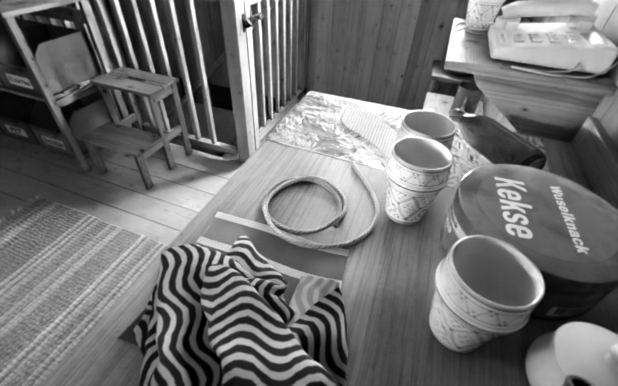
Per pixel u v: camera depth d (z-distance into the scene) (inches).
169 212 67.55
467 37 30.51
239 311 12.44
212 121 75.83
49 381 11.99
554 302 13.50
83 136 70.18
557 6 26.55
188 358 12.13
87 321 49.42
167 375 11.27
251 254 15.80
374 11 83.42
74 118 72.27
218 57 109.04
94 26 69.16
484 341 11.91
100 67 76.66
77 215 65.74
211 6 99.02
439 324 12.84
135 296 14.66
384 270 16.16
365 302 14.82
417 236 17.92
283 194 20.16
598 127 23.08
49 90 64.22
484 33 31.72
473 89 64.11
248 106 71.76
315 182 20.93
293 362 11.53
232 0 57.08
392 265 16.41
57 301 51.70
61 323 49.06
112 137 70.26
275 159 22.90
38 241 60.50
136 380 12.11
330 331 12.88
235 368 10.78
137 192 71.83
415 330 13.91
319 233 17.85
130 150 66.87
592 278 12.50
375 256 16.80
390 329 13.90
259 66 73.21
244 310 12.49
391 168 16.69
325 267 16.14
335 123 26.92
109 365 12.47
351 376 12.46
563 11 26.60
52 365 44.64
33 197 69.57
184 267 14.63
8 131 80.03
